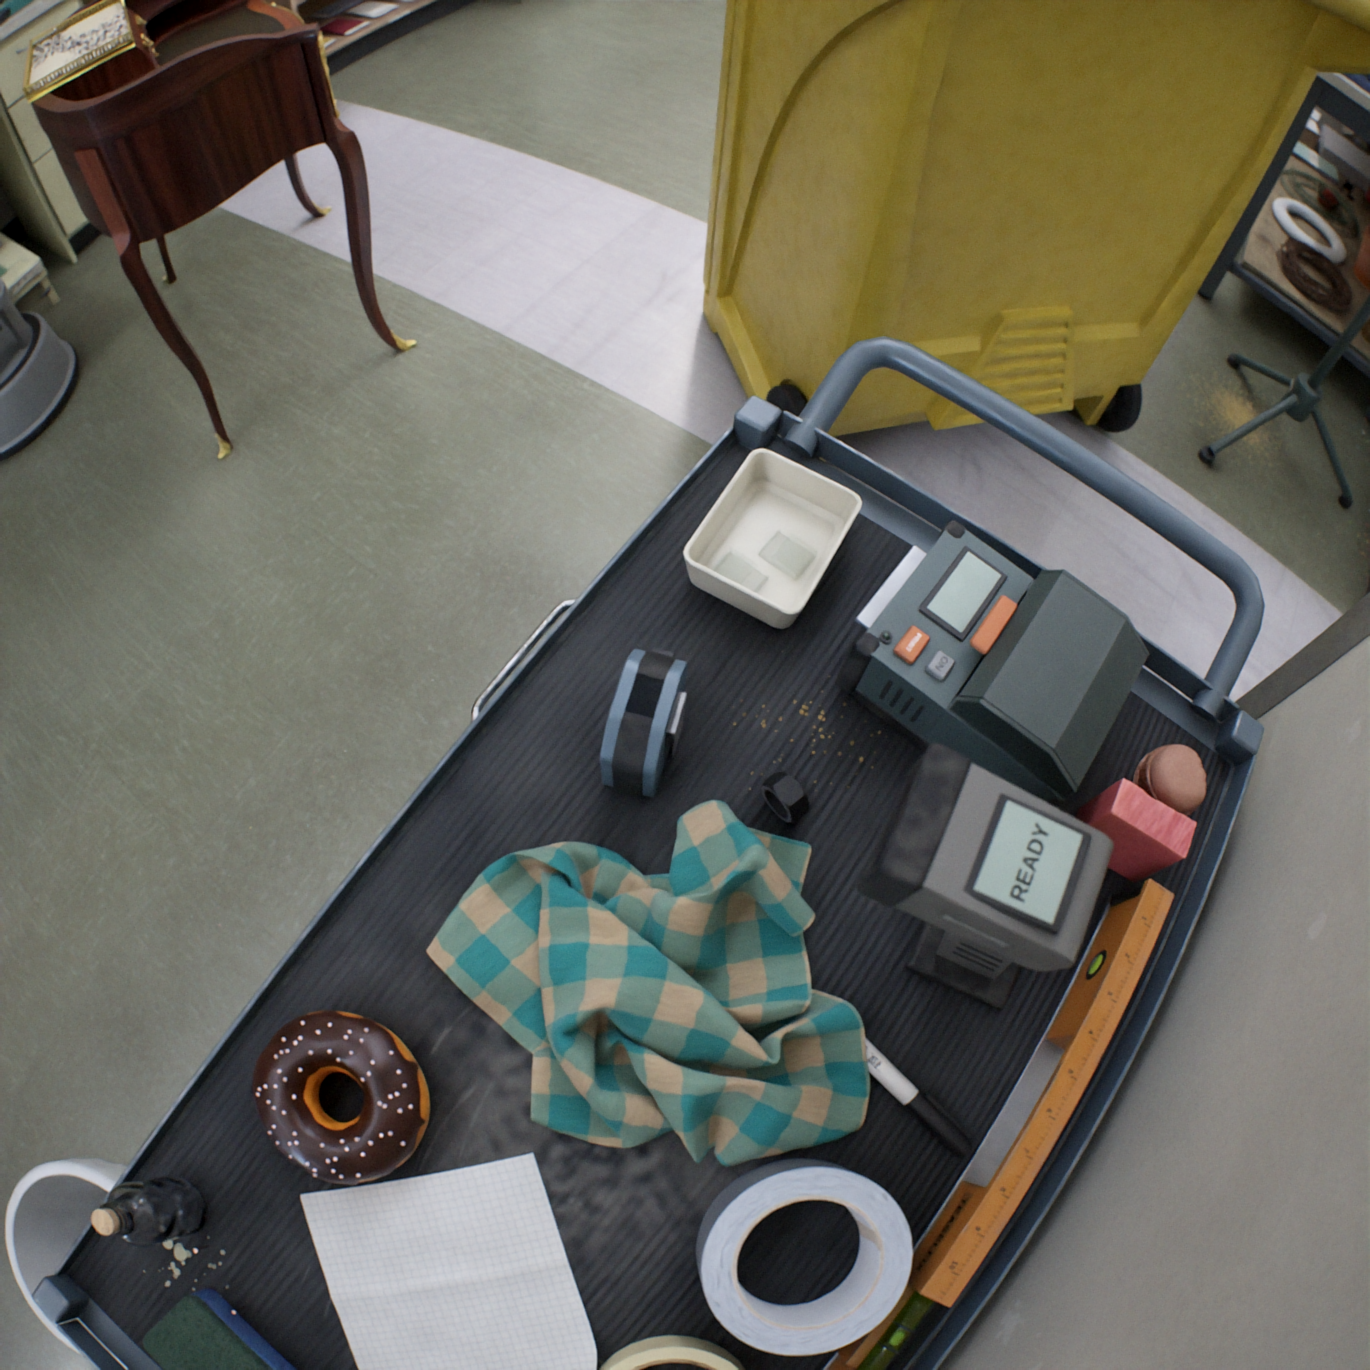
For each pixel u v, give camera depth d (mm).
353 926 508
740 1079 450
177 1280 403
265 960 1322
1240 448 1835
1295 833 492
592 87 2352
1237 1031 422
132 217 1145
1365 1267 198
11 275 1834
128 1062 1229
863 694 562
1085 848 368
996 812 377
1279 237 2004
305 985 491
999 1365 386
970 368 1431
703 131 2242
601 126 2244
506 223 2037
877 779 555
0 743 1448
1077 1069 428
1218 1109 388
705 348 1859
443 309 1902
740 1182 439
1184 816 480
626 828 539
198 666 1529
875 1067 472
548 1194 448
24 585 1595
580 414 1773
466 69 2420
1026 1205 448
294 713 1498
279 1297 408
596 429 1758
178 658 1534
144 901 1347
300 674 1528
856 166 1076
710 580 580
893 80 897
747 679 580
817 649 590
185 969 1305
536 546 1643
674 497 625
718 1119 461
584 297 1920
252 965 1317
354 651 1549
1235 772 557
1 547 1635
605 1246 436
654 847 534
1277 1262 252
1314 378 1605
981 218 1130
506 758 554
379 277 1953
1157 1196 384
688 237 2021
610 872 514
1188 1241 326
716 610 600
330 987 492
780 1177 414
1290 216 2077
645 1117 450
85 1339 364
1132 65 867
